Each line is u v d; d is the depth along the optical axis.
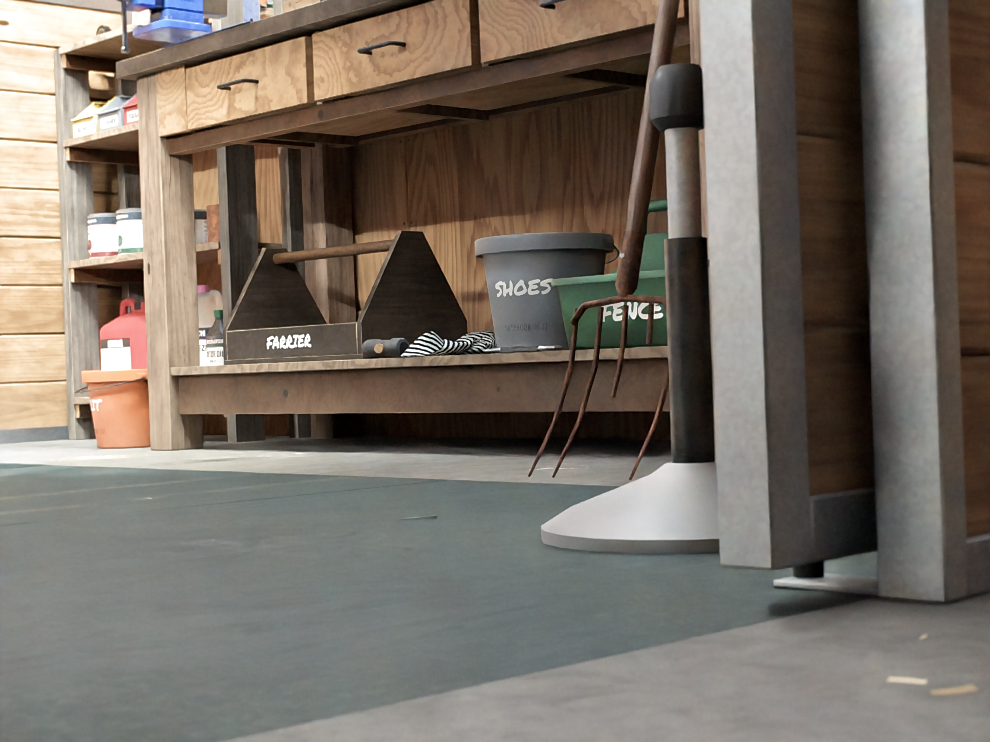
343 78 3.276
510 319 3.178
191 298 3.813
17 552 1.667
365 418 4.160
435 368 3.145
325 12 3.263
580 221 3.607
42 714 0.855
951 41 1.142
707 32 1.122
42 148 4.678
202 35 3.568
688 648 0.976
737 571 1.317
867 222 1.141
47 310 4.677
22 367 4.621
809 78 1.146
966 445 1.144
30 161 4.652
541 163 3.687
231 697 0.881
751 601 1.155
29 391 4.633
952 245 1.120
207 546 1.657
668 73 1.569
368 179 4.122
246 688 0.905
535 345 3.060
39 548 1.699
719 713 0.796
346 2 3.215
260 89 3.476
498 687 0.879
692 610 1.124
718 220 1.120
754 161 1.097
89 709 0.863
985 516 1.160
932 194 1.105
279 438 4.244
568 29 2.833
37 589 1.366
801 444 1.121
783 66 1.115
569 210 3.629
